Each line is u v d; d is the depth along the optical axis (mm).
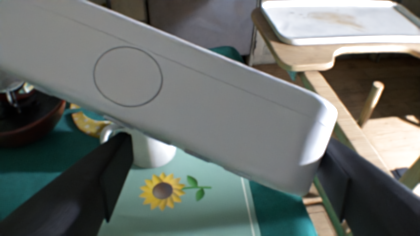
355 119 1777
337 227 619
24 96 508
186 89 96
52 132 558
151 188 472
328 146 108
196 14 1798
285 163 93
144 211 444
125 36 98
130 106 96
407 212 71
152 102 95
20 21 99
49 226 67
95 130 563
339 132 559
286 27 787
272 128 94
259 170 92
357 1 909
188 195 466
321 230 1272
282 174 92
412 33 803
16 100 502
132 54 97
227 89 96
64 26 99
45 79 97
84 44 98
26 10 100
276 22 805
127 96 95
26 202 75
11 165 500
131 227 426
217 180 487
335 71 2129
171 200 459
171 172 495
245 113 95
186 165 506
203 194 468
